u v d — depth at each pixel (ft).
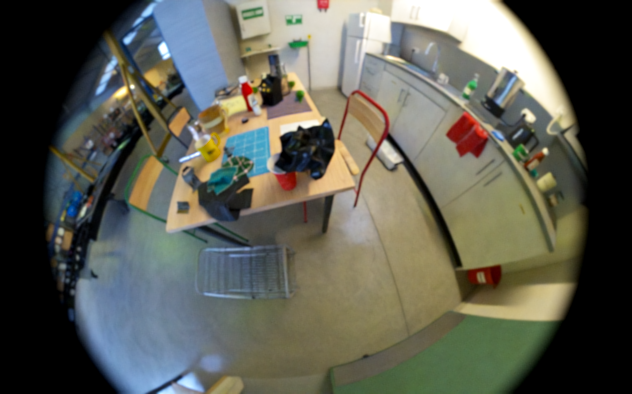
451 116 2.274
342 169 1.573
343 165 1.599
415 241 3.510
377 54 3.825
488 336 0.843
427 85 2.545
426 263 3.206
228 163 1.586
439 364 1.050
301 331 2.620
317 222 3.841
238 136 1.906
